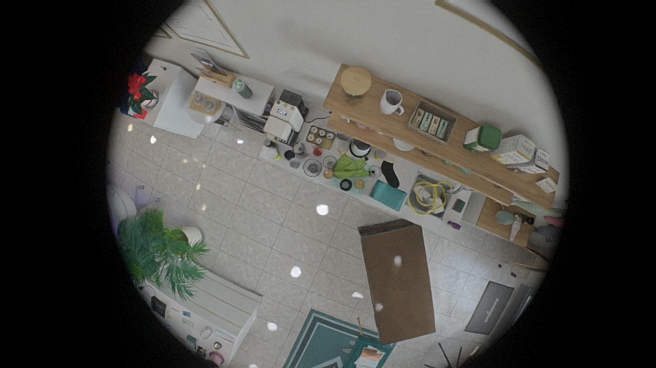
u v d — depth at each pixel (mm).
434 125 773
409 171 1484
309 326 2313
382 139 1069
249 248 2351
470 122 790
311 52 808
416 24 474
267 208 2368
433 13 420
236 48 992
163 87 1689
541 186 773
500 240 2357
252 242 2354
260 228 2360
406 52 593
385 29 536
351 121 1072
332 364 2294
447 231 1469
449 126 776
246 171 2383
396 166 1485
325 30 640
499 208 1744
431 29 469
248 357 2298
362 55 699
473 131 732
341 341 2307
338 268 2345
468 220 1886
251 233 2358
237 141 2395
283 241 2355
